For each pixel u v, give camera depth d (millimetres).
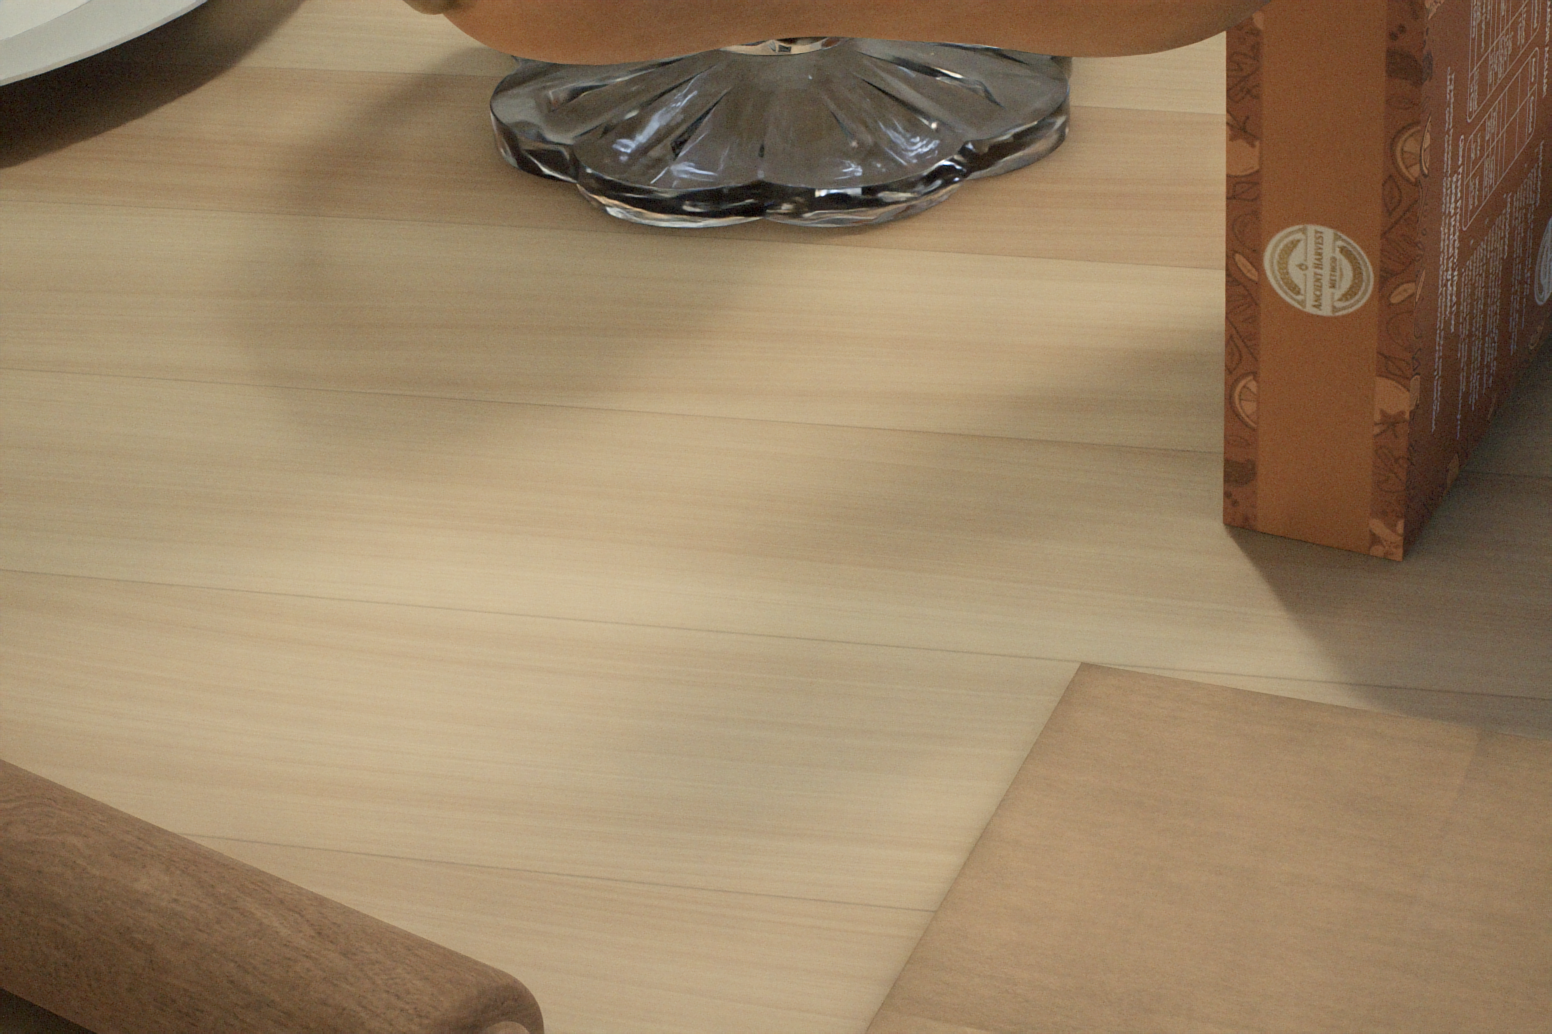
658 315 789
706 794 642
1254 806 623
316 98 892
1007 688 664
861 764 647
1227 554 697
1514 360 737
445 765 654
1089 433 737
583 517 721
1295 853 611
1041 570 696
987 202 824
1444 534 698
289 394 769
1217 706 648
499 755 655
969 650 675
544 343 781
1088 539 704
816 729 657
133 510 734
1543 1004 574
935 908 611
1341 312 663
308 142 871
